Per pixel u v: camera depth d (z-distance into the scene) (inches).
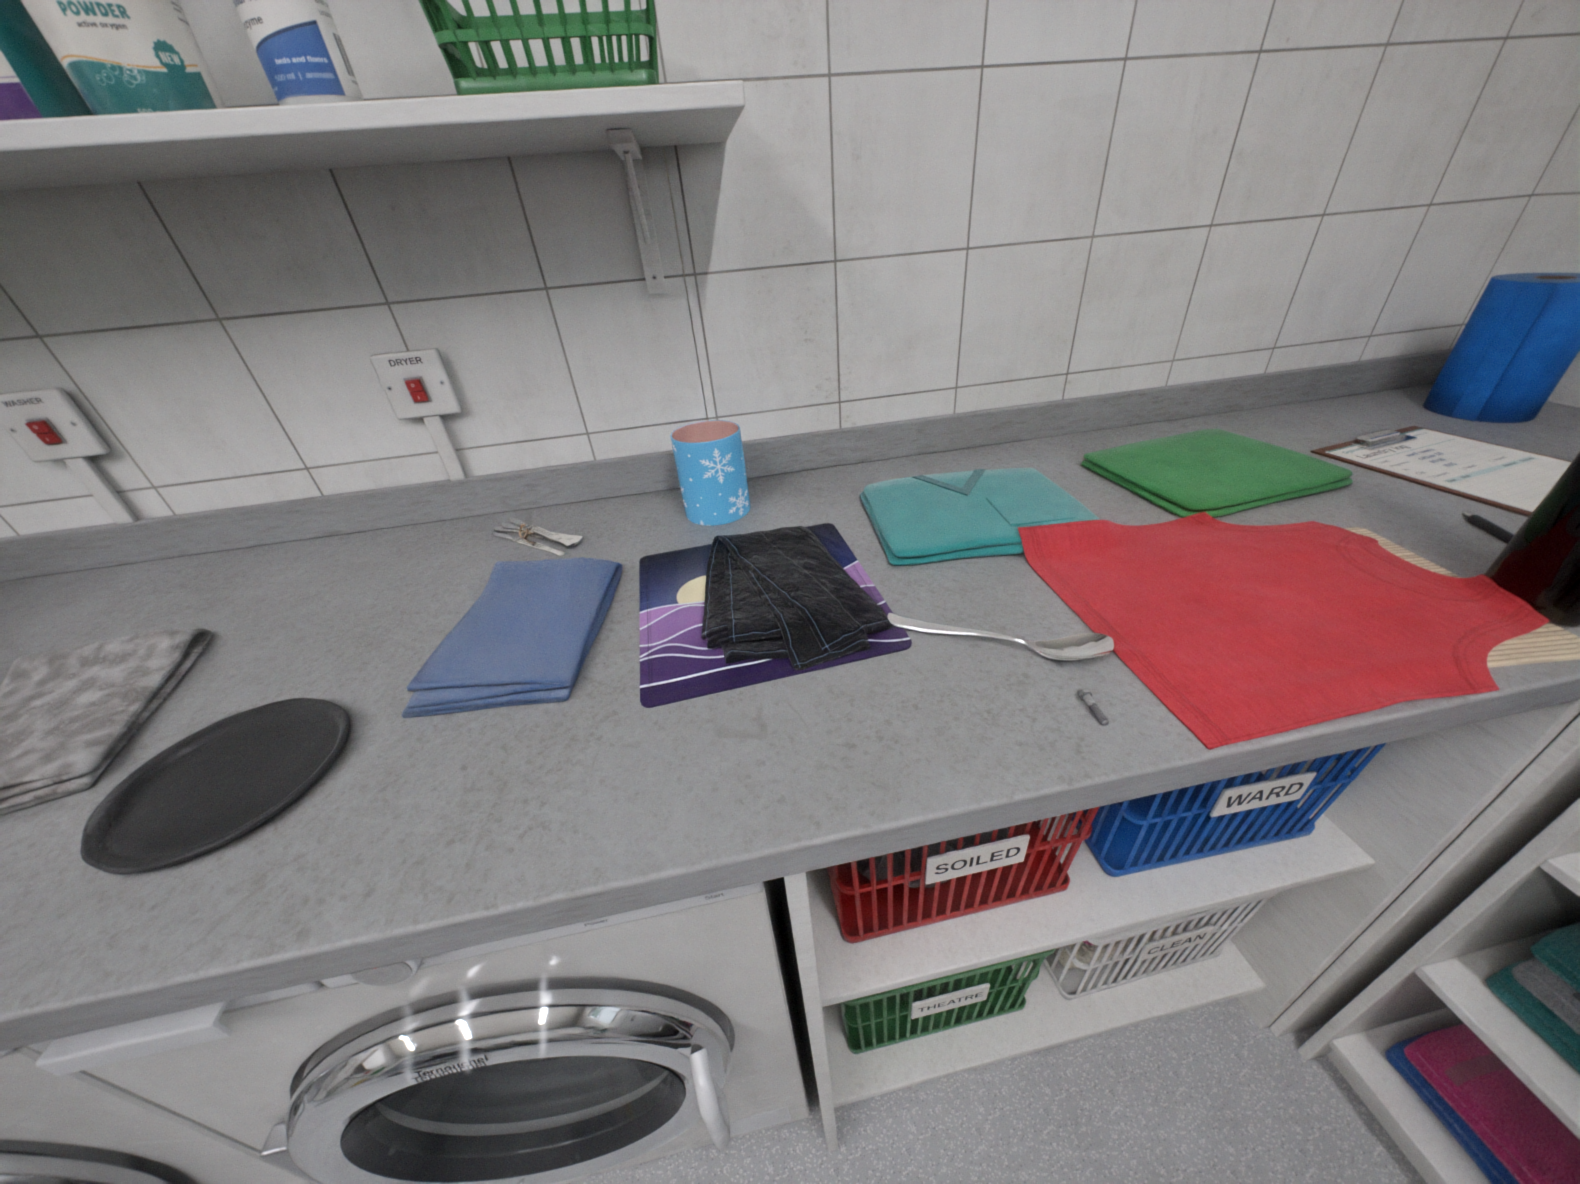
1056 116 29.27
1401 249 36.68
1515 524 24.98
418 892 14.27
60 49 17.71
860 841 14.98
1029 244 32.35
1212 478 29.30
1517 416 34.37
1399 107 32.09
